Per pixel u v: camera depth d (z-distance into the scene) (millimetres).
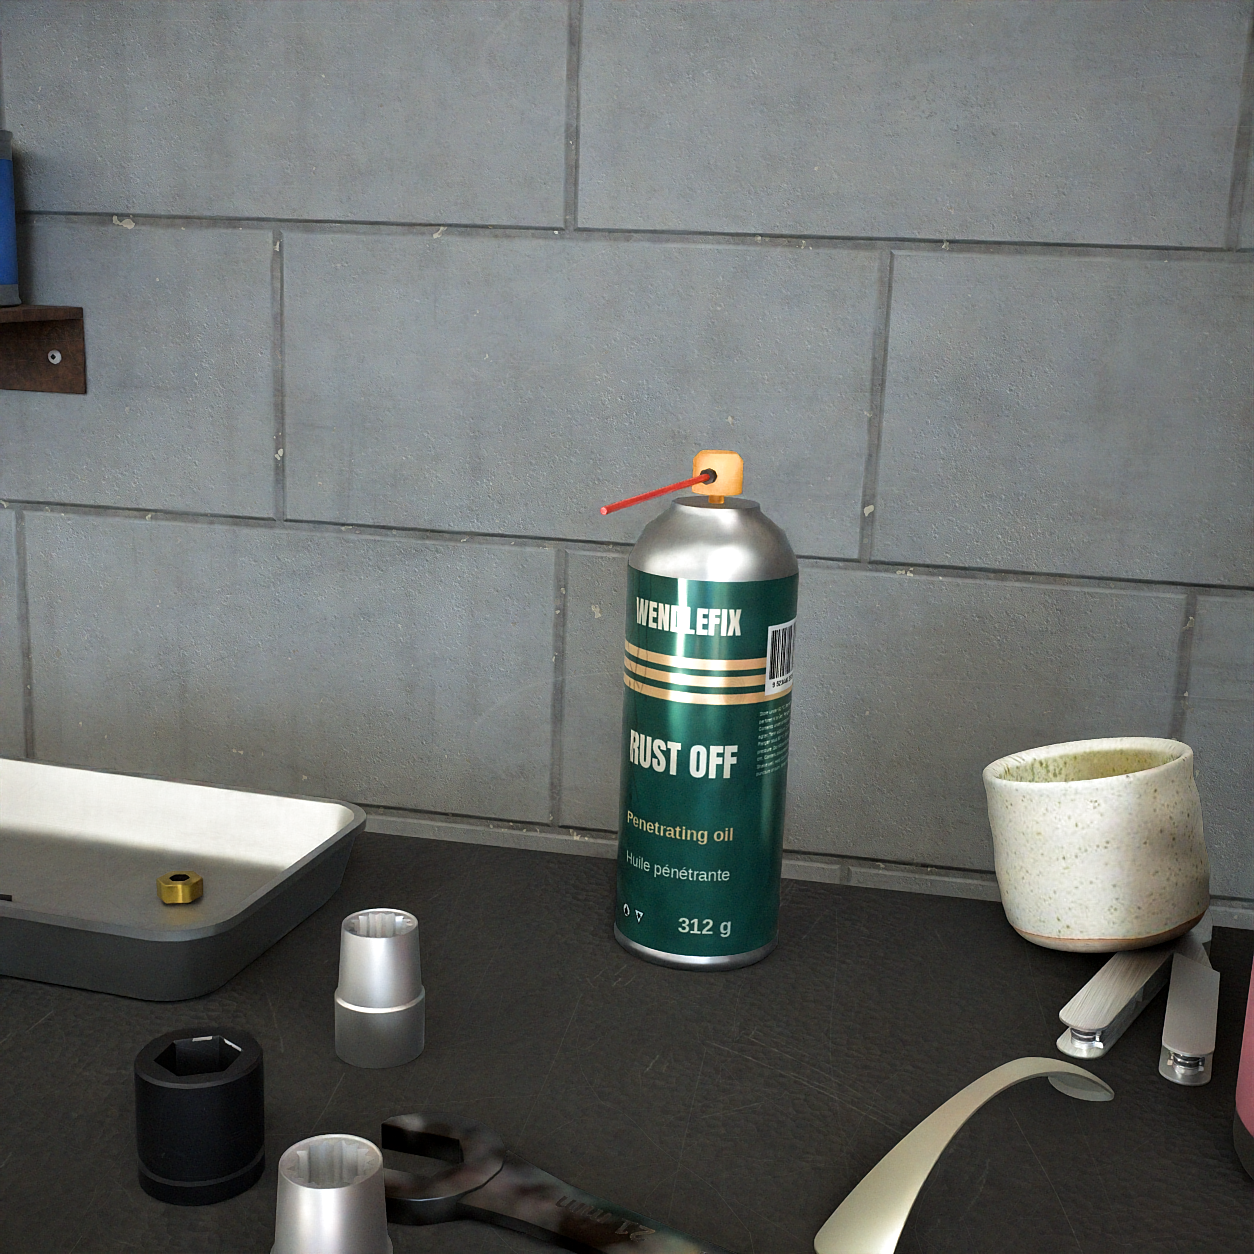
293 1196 388
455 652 1116
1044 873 622
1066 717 1036
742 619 586
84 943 568
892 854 1080
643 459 1059
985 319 995
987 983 616
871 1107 522
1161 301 971
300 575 1129
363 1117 505
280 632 1141
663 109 1009
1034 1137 507
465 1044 554
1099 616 1018
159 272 1103
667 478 1059
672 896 611
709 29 994
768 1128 507
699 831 603
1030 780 679
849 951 640
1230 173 949
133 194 1095
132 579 1157
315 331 1089
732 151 1006
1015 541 1020
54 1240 437
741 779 601
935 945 649
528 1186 456
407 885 691
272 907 604
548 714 1111
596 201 1030
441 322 1069
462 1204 450
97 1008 571
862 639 1054
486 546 1095
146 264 1104
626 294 1039
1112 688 1026
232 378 1108
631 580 604
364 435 1097
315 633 1135
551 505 1079
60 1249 434
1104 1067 554
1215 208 954
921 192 987
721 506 598
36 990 583
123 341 1120
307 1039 553
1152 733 1027
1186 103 946
